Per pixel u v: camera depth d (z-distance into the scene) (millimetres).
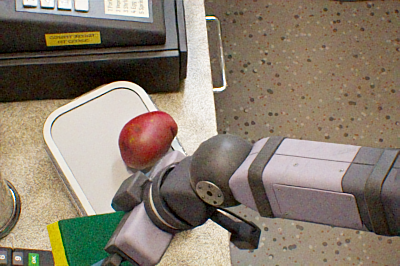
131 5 1458
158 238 1063
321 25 2765
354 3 2801
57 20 1413
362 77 2695
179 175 1033
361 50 2733
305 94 2667
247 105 2647
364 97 2668
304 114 2640
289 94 2665
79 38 1446
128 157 1384
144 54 1473
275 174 931
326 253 2470
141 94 1479
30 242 1450
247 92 2664
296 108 2647
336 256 2467
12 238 1452
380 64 2715
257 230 1075
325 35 2751
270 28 2756
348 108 2652
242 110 2640
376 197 876
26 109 1546
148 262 1058
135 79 1521
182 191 1011
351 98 2666
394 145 2607
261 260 2457
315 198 916
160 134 1381
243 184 955
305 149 944
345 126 2628
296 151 946
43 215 1469
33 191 1486
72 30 1428
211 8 2779
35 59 1464
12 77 1486
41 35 1432
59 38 1442
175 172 1042
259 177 938
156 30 1453
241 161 972
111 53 1474
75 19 1422
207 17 1762
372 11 2791
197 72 1584
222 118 2628
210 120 1547
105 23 1433
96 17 1433
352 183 890
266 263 2453
